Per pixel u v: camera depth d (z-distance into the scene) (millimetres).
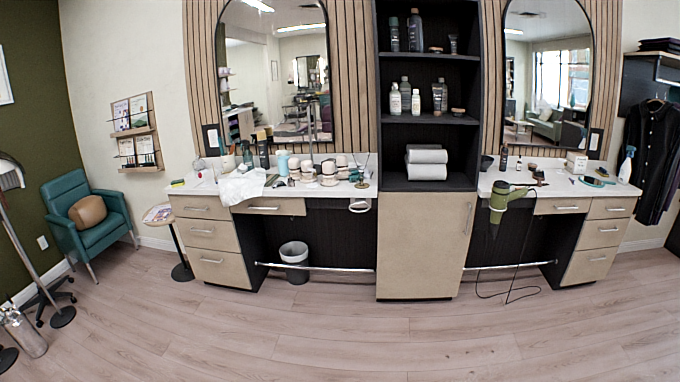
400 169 1556
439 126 1523
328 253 1950
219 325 1479
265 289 1820
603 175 1277
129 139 1842
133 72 1644
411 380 1109
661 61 949
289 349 1342
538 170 1344
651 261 1406
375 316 1558
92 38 1557
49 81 1554
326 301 1706
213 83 1592
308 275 1895
